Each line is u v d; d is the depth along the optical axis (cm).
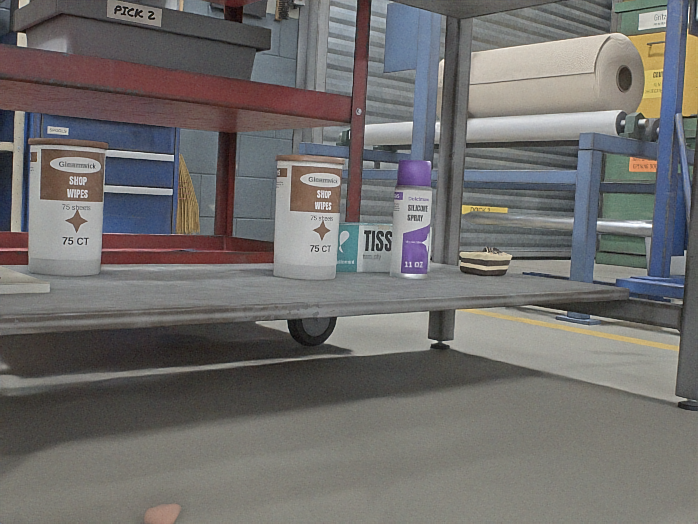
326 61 413.8
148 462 94.3
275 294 105.3
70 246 113.2
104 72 136.8
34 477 87.0
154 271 126.7
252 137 401.2
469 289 125.3
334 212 128.1
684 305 134.8
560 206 545.8
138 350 160.4
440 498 87.9
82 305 85.9
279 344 175.8
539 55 273.7
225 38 165.8
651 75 497.6
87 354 153.6
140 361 150.2
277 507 82.9
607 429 119.8
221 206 215.8
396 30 299.6
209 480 89.6
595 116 254.9
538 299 126.6
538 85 271.9
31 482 85.5
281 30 406.1
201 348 166.3
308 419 117.0
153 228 316.6
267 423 113.8
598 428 120.1
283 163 127.0
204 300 95.5
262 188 407.4
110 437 103.0
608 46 256.7
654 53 495.9
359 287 119.6
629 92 265.5
